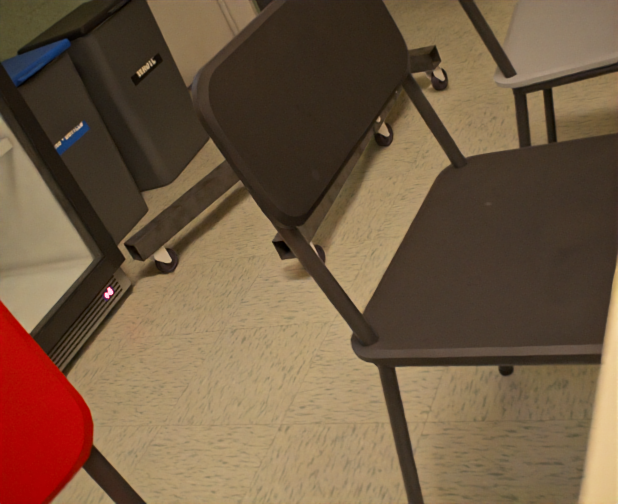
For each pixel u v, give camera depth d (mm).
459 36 3022
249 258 2275
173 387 1910
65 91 2573
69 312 2120
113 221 2708
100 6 2841
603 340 827
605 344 821
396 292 1041
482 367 1547
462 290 989
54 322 2075
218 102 855
